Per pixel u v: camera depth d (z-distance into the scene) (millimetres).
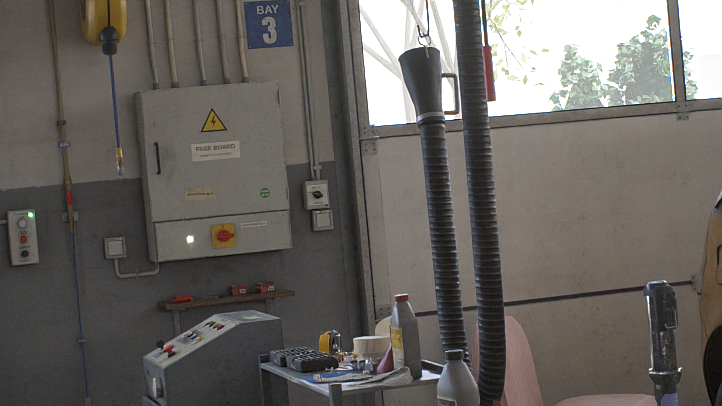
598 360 7347
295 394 7020
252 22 6971
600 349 7350
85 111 6776
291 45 7018
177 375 5246
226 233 6756
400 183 7091
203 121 6745
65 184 6695
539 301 7268
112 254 6757
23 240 6617
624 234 7385
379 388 4416
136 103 6786
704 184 7497
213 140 6757
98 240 6789
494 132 7213
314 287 7045
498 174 7217
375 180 7059
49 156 6734
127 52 6825
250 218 6799
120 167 6461
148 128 6682
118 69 6814
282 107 7009
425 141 5146
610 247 7365
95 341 6784
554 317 7289
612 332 7367
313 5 7048
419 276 7114
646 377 7413
